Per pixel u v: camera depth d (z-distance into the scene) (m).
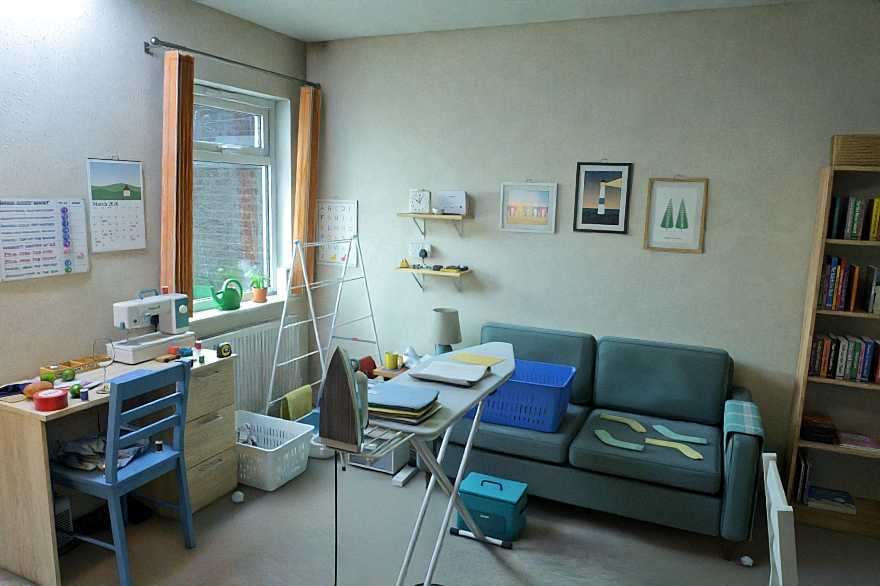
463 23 3.583
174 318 3.105
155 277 3.217
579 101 3.482
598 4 3.144
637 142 3.386
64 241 2.730
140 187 3.073
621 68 3.365
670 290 3.426
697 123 3.249
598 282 3.584
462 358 2.566
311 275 4.317
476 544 2.812
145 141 3.079
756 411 2.879
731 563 2.706
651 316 3.488
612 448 2.875
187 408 2.879
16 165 2.518
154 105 3.106
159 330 3.159
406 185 4.002
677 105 3.276
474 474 3.056
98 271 2.911
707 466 2.701
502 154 3.710
